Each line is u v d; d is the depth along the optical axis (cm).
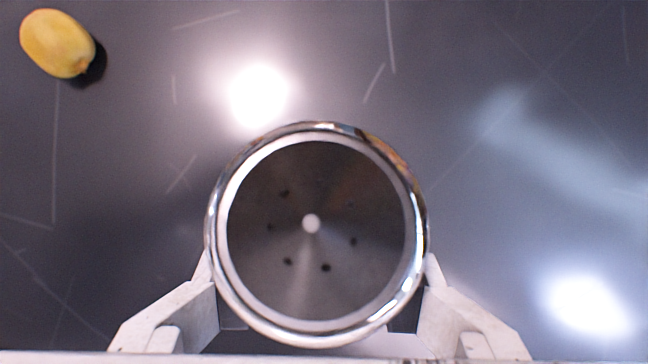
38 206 36.1
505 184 34.6
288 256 6.6
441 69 35.2
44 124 36.4
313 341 7.5
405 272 7.4
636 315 33.7
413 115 35.1
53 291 35.7
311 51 35.7
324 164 7.3
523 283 34.2
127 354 7.9
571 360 33.7
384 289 7.4
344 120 35.4
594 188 34.3
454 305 10.3
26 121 36.5
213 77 36.0
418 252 7.7
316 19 35.9
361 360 7.8
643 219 34.0
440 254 34.5
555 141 34.6
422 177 34.9
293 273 6.8
